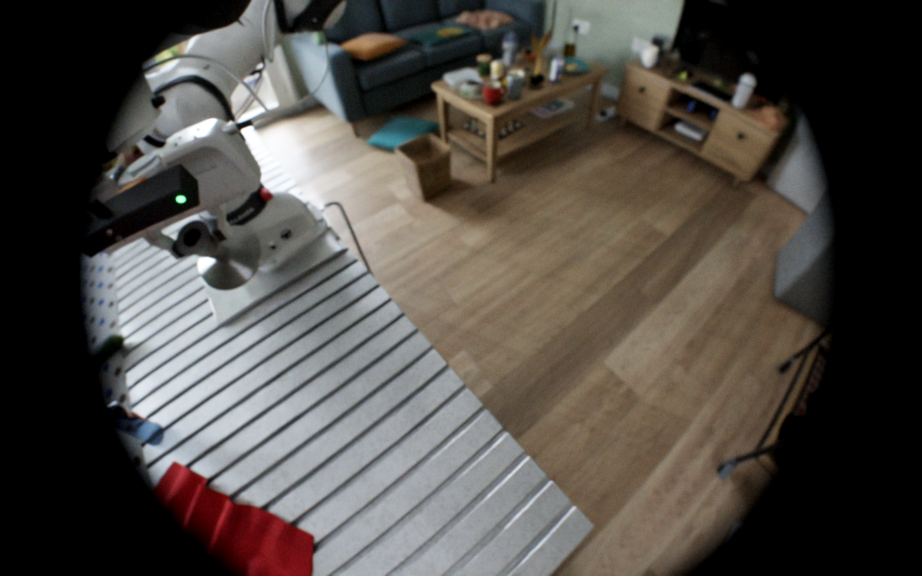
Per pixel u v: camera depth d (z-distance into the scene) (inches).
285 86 99.21
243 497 16.56
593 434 43.58
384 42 82.29
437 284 60.25
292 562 14.53
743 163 65.91
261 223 24.29
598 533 36.38
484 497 16.79
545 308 56.00
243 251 15.79
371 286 25.04
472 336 53.60
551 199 72.51
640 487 39.02
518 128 79.78
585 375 48.68
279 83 97.47
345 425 18.99
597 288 57.84
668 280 57.98
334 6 20.86
